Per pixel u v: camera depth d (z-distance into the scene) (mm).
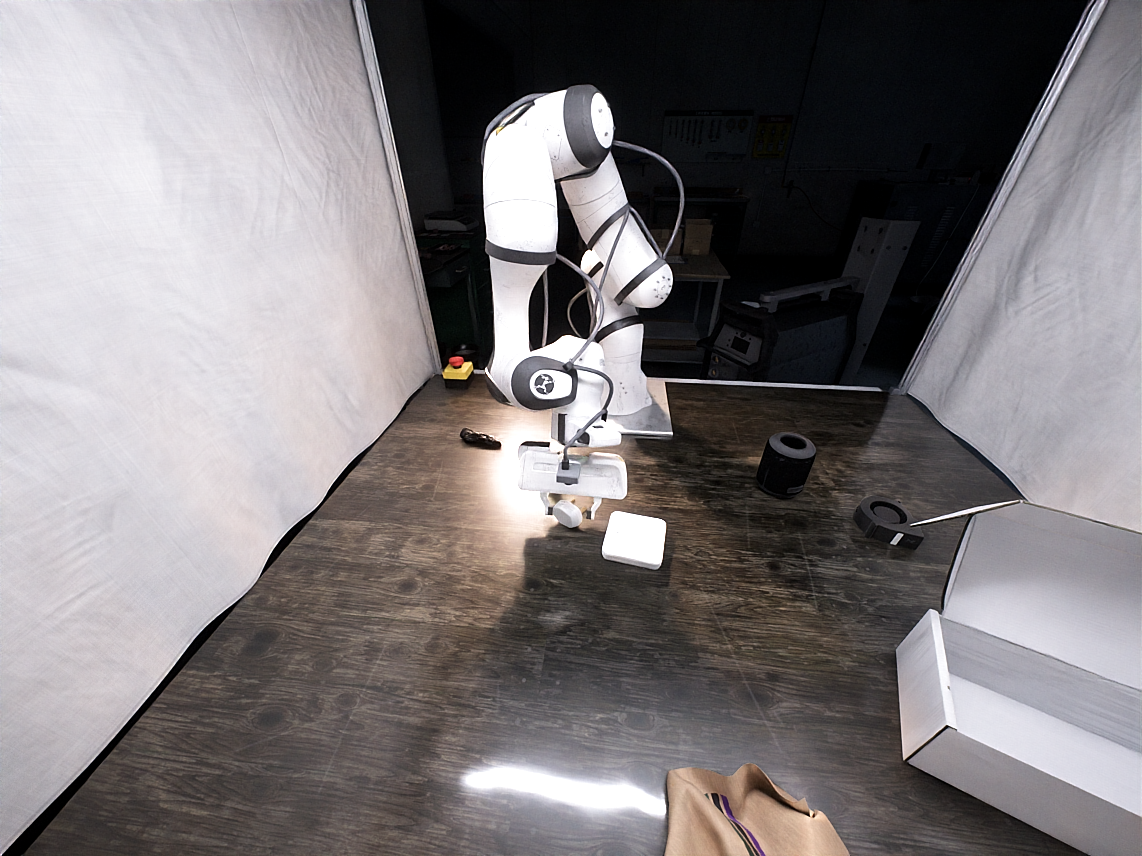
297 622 608
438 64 5744
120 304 477
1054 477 778
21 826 419
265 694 528
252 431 662
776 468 794
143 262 500
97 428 455
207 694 528
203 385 583
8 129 382
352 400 901
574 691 532
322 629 600
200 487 570
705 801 415
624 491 728
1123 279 699
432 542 733
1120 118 707
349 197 861
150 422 504
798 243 6418
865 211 4697
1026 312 853
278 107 670
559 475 656
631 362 1004
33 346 402
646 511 797
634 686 537
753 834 414
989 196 4134
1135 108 686
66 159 427
